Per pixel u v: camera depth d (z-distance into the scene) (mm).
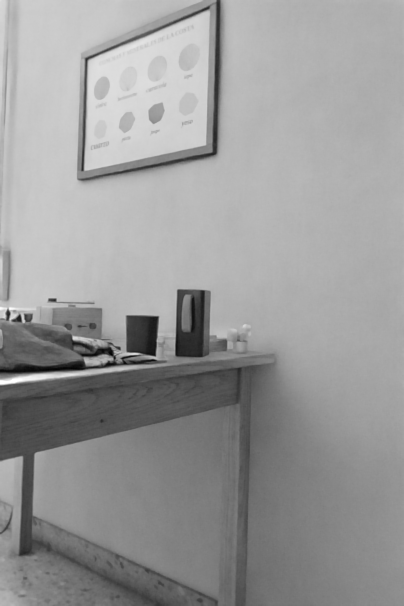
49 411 790
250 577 1297
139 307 1572
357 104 1172
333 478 1173
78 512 1709
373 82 1151
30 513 1754
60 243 1822
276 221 1290
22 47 2016
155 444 1510
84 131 1745
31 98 1965
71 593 1507
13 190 2017
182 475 1444
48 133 1890
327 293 1199
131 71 1619
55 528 1761
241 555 1214
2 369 806
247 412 1230
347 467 1154
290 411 1246
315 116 1235
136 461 1555
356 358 1151
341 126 1193
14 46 2051
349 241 1171
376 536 1109
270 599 1260
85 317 1328
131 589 1531
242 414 1212
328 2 1225
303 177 1248
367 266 1143
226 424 1227
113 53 1674
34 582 1561
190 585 1412
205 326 1101
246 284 1337
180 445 1452
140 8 1618
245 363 1146
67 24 1845
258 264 1317
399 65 1117
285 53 1292
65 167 1821
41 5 1948
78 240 1762
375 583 1106
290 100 1278
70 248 1787
